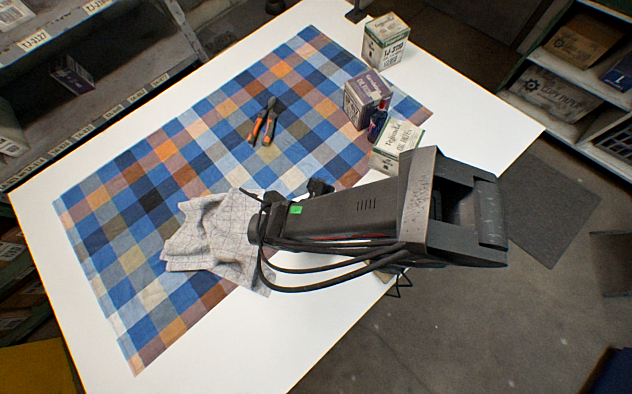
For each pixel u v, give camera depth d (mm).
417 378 1246
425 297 1372
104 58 1022
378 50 743
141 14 1106
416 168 206
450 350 1277
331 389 1256
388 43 719
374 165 667
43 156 874
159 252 653
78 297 628
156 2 1182
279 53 877
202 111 810
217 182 713
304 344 554
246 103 808
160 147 772
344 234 272
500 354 1255
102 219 699
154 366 561
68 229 696
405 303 1369
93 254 665
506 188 1550
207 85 850
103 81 975
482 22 1964
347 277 204
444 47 2003
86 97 951
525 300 1331
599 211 1465
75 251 672
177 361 561
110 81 972
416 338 1307
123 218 696
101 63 1012
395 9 2202
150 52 1013
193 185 716
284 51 879
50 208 726
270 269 601
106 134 808
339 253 231
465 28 2059
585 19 1265
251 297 597
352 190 268
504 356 1251
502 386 1209
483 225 216
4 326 1315
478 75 1880
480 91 758
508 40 1916
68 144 903
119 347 580
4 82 1014
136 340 582
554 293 1333
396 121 606
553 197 1509
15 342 1376
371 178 683
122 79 971
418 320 1336
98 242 676
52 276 653
